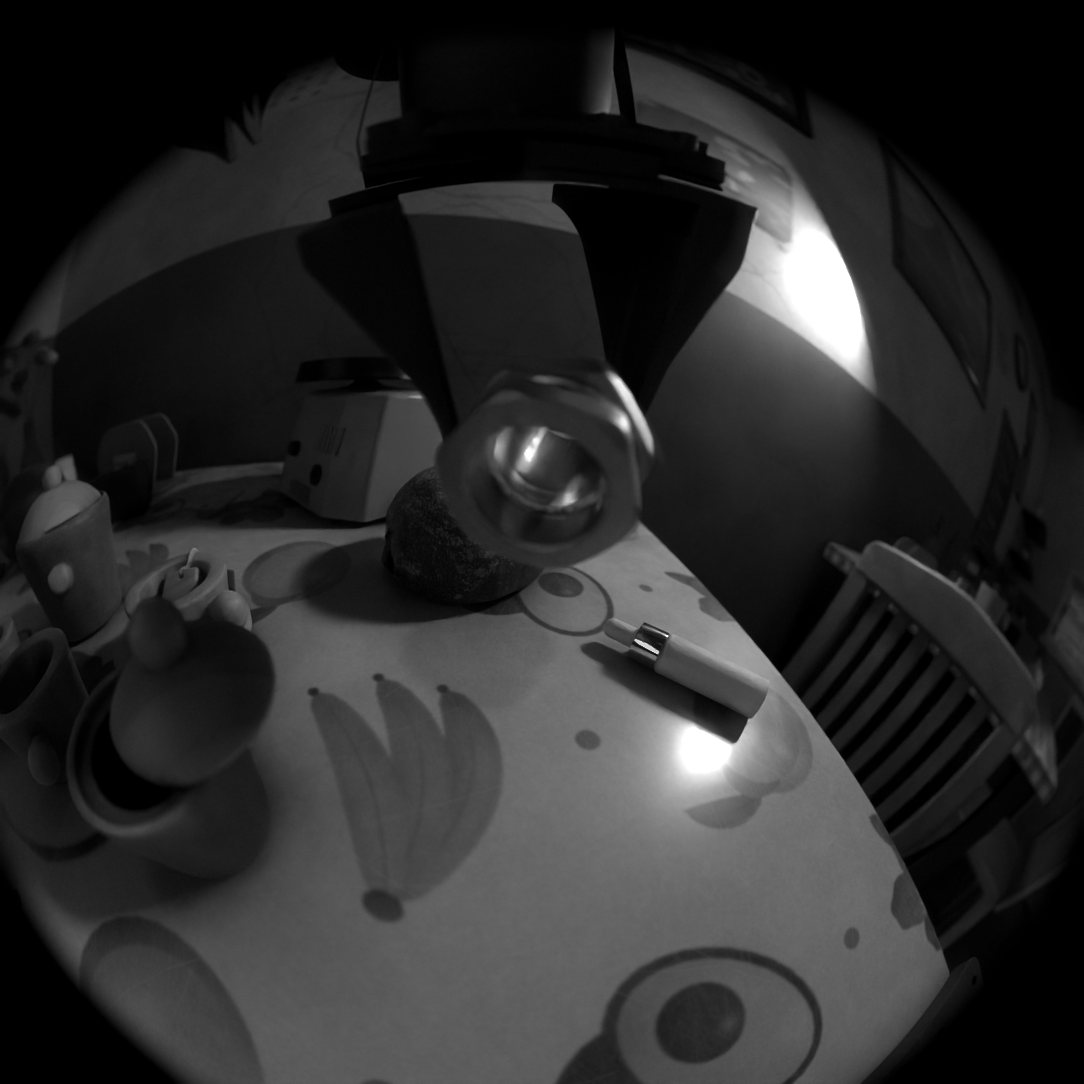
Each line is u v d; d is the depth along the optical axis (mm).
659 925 77
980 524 703
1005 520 769
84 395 208
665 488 532
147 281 161
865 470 548
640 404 102
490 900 80
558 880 89
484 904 79
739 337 399
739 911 79
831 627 500
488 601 203
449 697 142
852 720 423
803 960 58
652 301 74
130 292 153
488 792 111
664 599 242
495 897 81
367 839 88
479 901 80
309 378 210
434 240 287
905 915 57
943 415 463
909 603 357
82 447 258
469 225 281
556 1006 55
